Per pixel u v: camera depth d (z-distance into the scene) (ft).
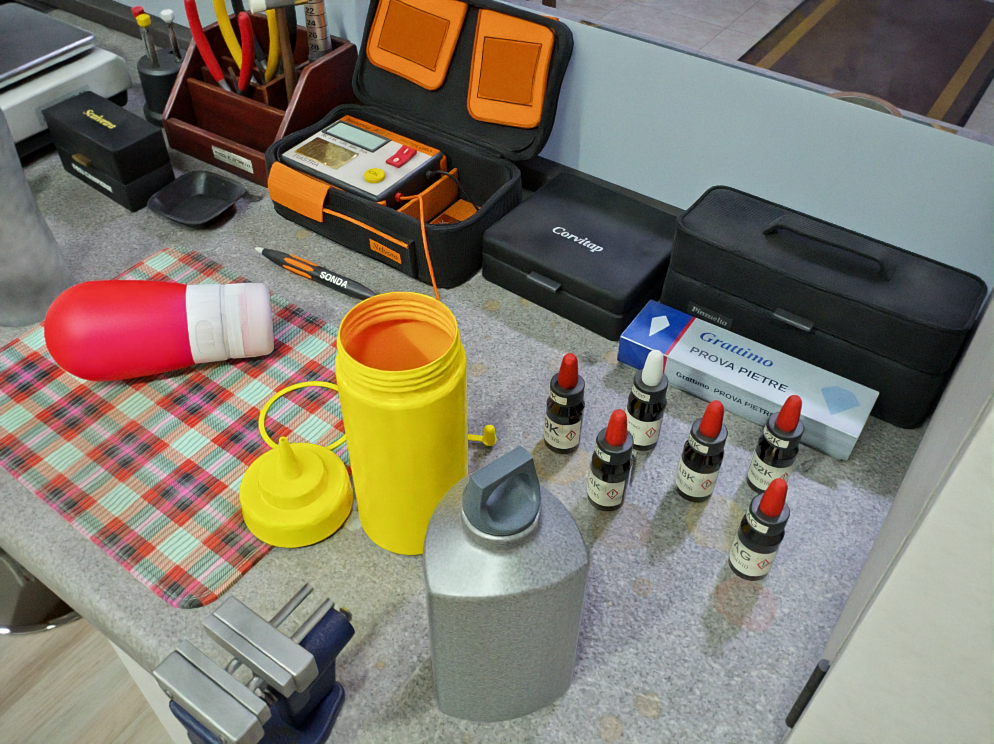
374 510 1.683
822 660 1.213
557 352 2.205
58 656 5.099
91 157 2.593
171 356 2.020
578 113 2.531
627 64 2.341
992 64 10.533
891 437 2.010
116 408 2.046
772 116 2.185
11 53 2.751
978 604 0.889
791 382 1.989
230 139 2.866
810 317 1.989
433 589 1.261
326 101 2.719
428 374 1.432
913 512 1.049
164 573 1.734
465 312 2.311
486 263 2.353
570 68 2.455
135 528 1.809
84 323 1.936
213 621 1.305
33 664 5.062
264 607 1.697
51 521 1.836
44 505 1.865
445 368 1.449
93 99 2.693
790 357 2.047
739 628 1.669
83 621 5.261
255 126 2.751
